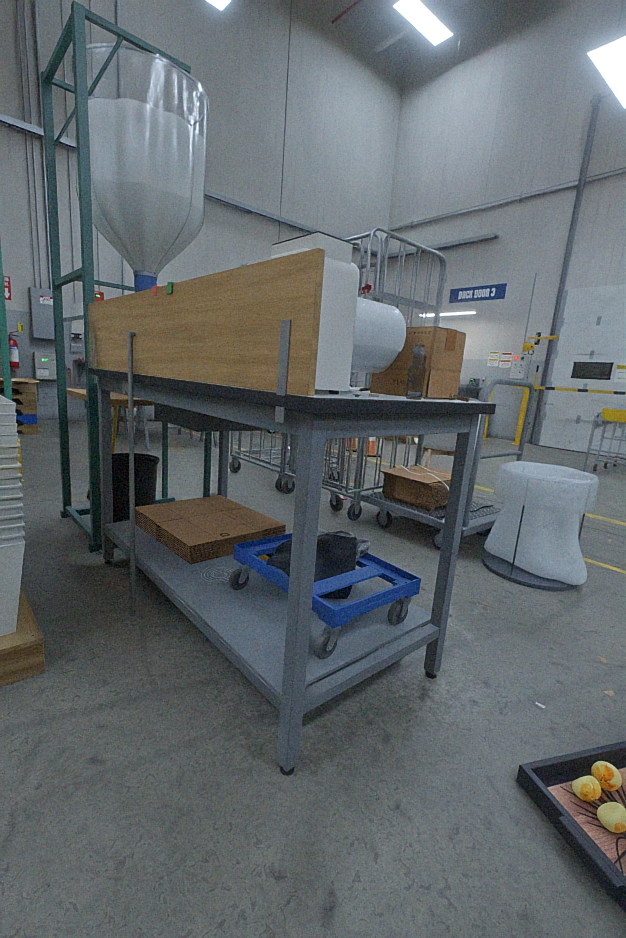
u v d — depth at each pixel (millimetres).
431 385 1208
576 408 7500
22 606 1468
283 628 1311
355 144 9159
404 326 1148
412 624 1387
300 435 902
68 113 6008
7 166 5717
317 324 815
